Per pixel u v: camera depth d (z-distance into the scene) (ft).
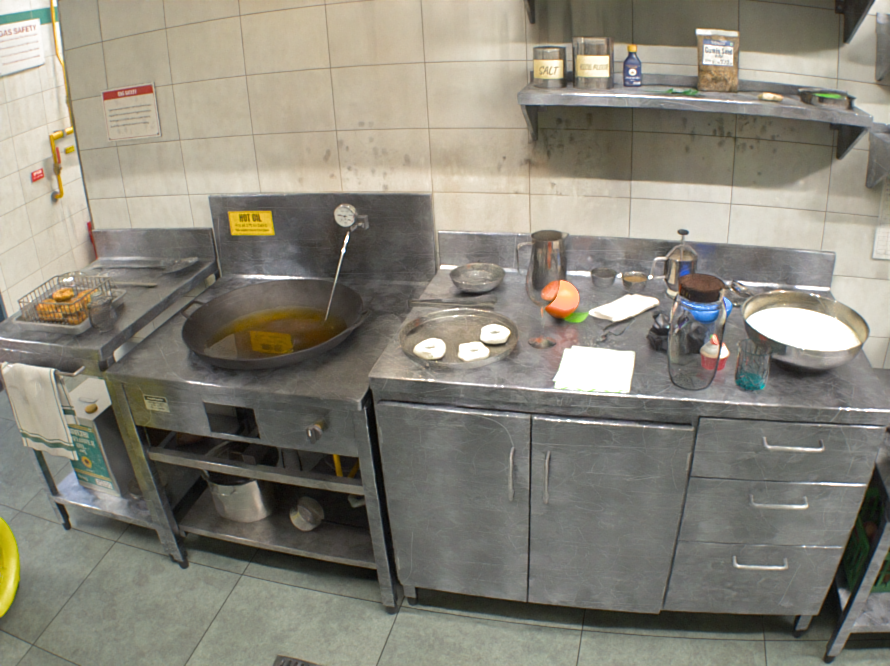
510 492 5.422
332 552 6.719
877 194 5.908
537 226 6.957
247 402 5.851
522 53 6.212
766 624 6.128
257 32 6.675
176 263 7.921
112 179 7.902
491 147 6.701
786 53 5.583
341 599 6.909
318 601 6.886
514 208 6.929
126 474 7.635
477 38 6.242
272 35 6.658
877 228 6.027
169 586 7.036
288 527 7.065
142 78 7.194
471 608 6.741
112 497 7.527
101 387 7.668
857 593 5.069
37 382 6.222
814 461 4.811
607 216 6.735
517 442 5.353
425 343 5.663
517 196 6.865
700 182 6.351
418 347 5.588
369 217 7.252
